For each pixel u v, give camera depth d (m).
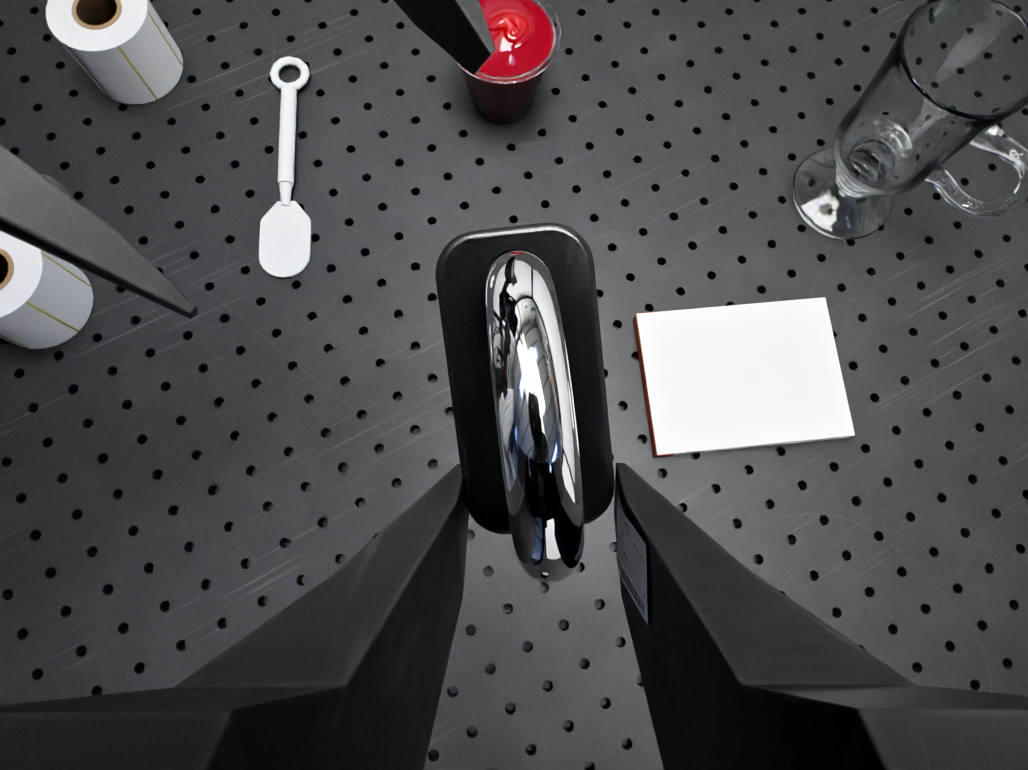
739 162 0.531
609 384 0.486
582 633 0.447
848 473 0.479
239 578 0.445
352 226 0.505
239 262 0.494
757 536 0.466
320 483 0.461
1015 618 0.461
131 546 0.447
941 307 0.511
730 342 0.484
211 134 0.517
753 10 0.564
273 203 0.506
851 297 0.509
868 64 0.557
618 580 0.455
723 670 0.074
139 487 0.455
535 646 0.444
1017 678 0.453
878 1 0.571
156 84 0.510
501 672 0.439
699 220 0.518
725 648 0.075
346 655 0.074
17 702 0.423
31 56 0.525
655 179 0.525
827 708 0.053
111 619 0.436
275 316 0.486
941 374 0.499
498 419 0.077
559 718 0.434
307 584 0.446
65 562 0.443
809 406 0.476
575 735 0.433
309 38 0.539
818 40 0.560
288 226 0.499
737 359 0.482
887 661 0.451
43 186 0.106
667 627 0.092
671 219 0.529
